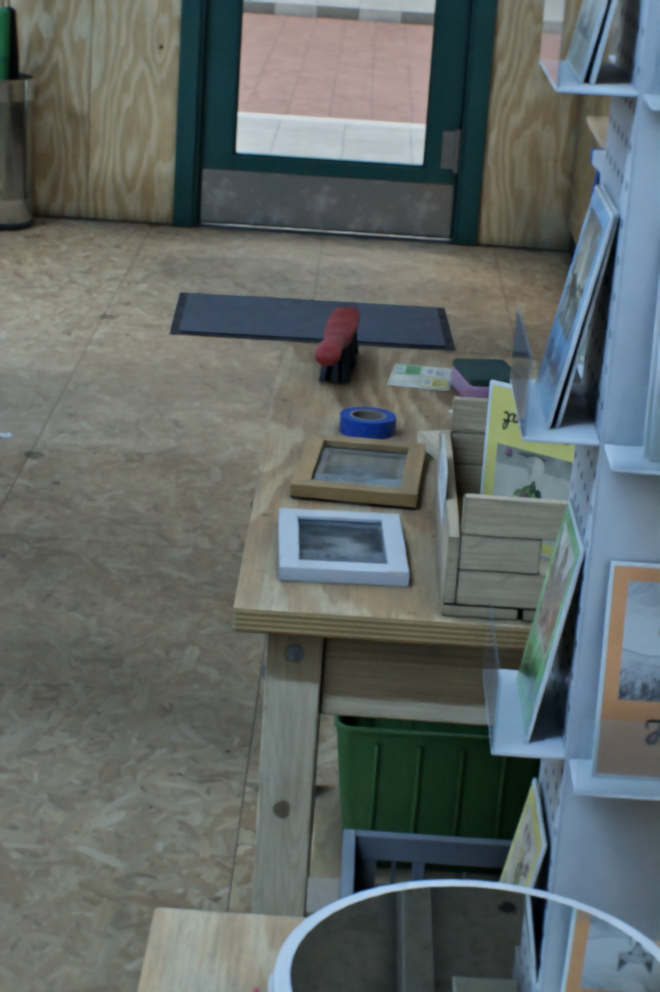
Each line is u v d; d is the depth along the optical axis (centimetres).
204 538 425.3
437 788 254.0
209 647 372.2
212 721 343.1
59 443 478.9
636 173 134.1
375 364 256.7
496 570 178.1
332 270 667.2
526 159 708.0
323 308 615.1
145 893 289.0
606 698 144.0
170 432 492.2
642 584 142.7
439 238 723.2
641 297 136.8
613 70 143.1
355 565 186.1
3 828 304.0
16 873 291.9
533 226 715.4
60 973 268.3
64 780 319.7
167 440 486.2
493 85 700.2
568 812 149.1
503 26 693.7
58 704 345.6
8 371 533.0
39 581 397.1
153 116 706.6
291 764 186.8
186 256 673.4
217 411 510.9
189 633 377.7
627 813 149.0
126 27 697.1
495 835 256.3
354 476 211.4
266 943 134.8
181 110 704.5
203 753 331.6
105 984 266.5
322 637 182.8
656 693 143.9
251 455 479.4
